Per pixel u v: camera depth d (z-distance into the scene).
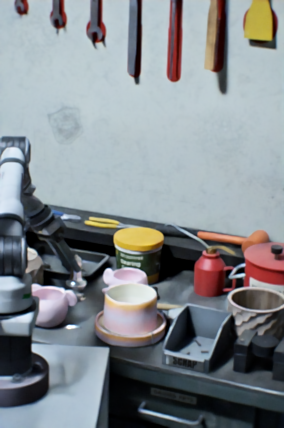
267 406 2.198
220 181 2.847
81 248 2.923
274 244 2.458
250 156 2.791
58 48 2.912
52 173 3.046
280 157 2.759
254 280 2.465
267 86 2.712
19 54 2.966
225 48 2.724
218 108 2.784
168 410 2.330
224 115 2.783
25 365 2.052
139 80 2.847
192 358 2.239
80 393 2.084
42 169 3.055
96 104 2.921
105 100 2.906
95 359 2.223
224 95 2.766
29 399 2.036
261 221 2.837
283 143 2.744
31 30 2.928
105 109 2.915
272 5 2.641
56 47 2.914
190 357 2.243
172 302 2.595
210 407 2.285
